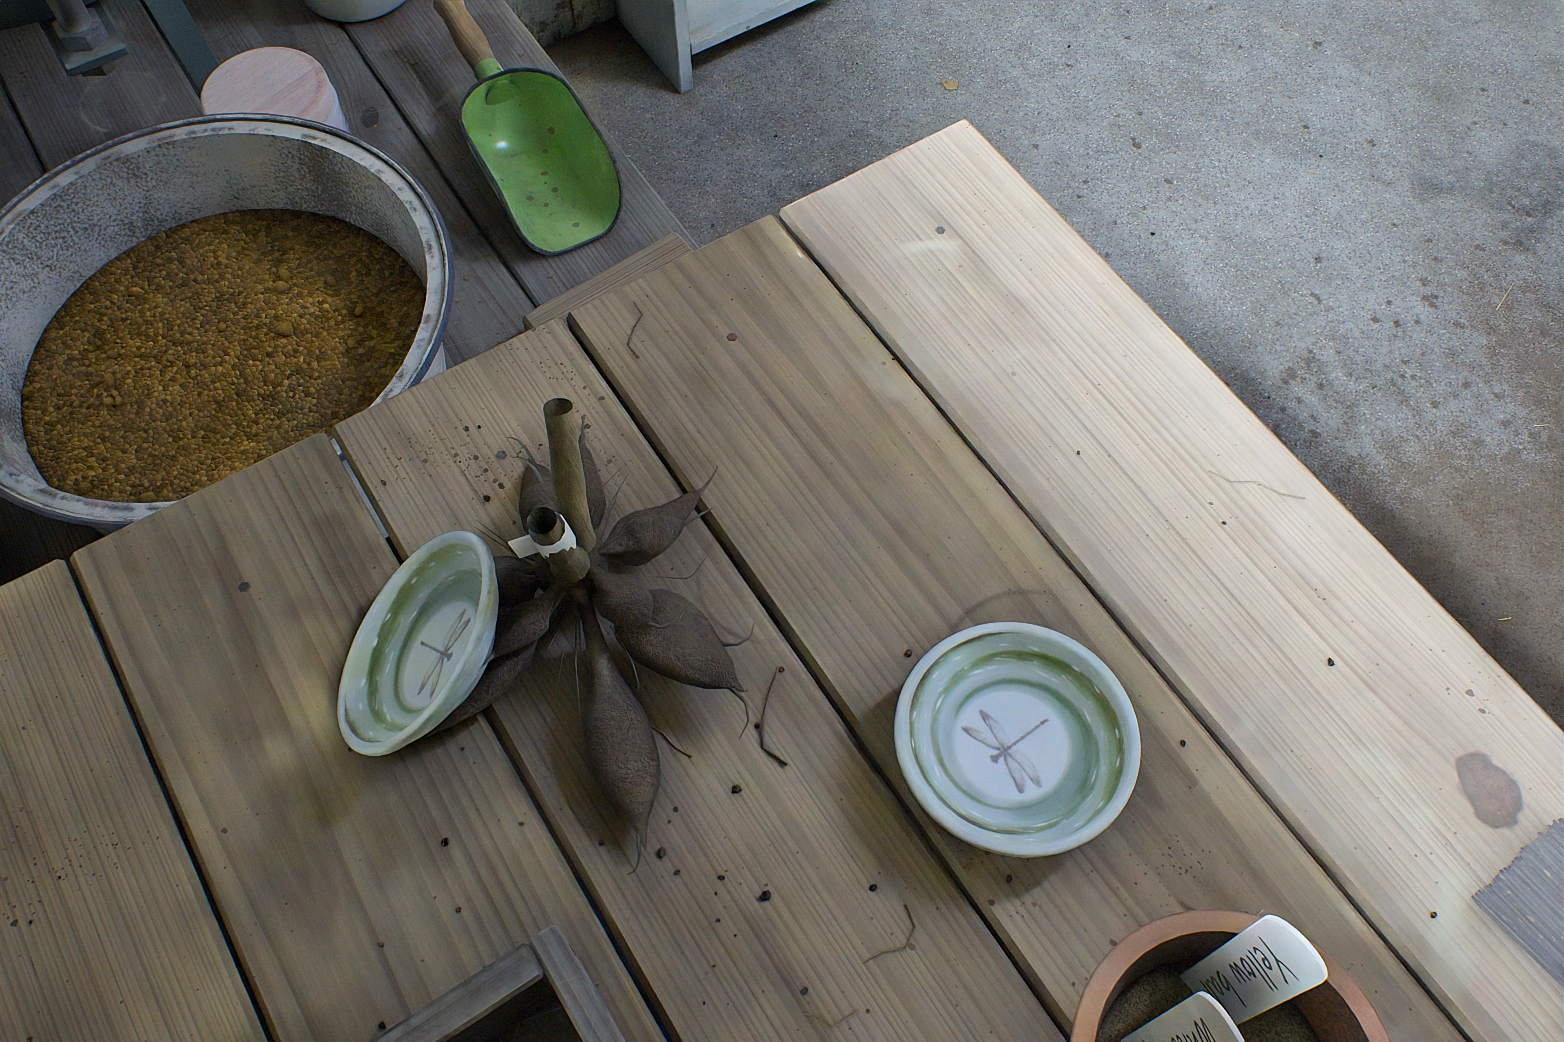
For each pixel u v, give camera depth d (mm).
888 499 597
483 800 529
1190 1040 364
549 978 449
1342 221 1787
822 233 673
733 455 608
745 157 1846
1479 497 1577
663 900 510
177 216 973
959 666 541
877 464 606
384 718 533
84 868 516
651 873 515
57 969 498
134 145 925
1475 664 557
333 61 1230
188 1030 487
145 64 1229
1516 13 1986
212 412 899
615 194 1117
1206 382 628
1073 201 1805
